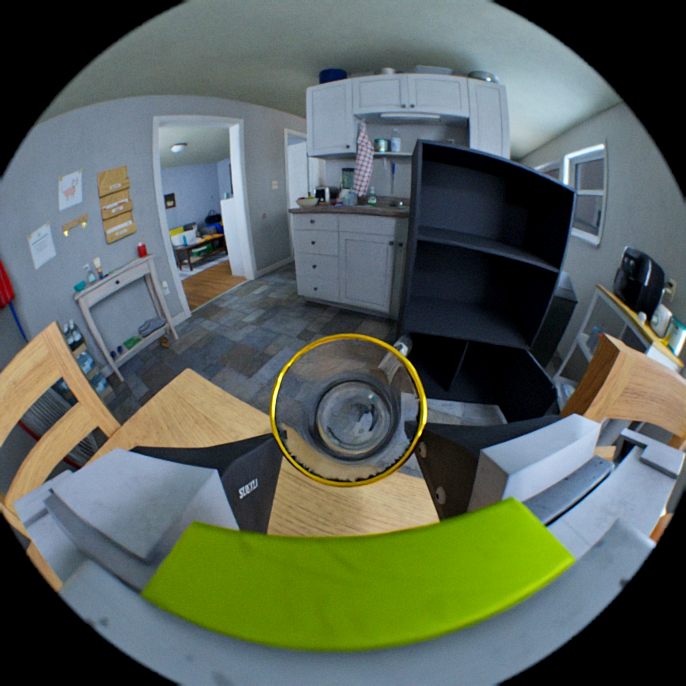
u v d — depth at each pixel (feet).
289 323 6.362
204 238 12.847
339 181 6.288
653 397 0.230
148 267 4.413
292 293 8.017
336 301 6.614
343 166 5.925
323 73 3.358
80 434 0.635
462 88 2.434
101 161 2.215
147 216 4.379
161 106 2.647
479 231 3.287
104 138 1.842
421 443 0.253
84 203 2.409
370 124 4.736
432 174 2.951
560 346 5.019
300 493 0.705
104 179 2.601
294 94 5.029
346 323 6.314
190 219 14.787
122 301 4.531
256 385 4.464
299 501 0.680
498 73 1.762
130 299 4.765
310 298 7.391
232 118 4.977
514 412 3.187
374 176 5.759
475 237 3.062
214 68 2.194
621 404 0.330
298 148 9.867
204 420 0.942
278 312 6.899
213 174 14.697
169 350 5.412
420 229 3.079
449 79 2.390
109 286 3.522
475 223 3.228
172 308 6.242
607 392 0.331
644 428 1.039
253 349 5.424
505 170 2.032
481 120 2.830
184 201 13.549
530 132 4.335
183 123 3.757
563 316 3.660
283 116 6.831
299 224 5.722
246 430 0.917
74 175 1.689
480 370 4.540
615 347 0.302
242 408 1.015
